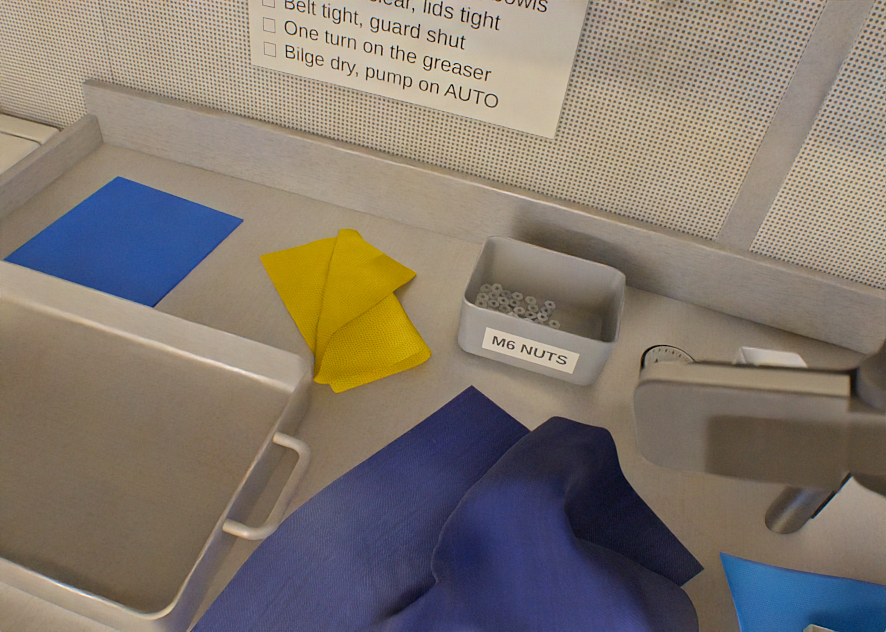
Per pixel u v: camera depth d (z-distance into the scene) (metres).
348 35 0.608
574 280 0.628
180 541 0.435
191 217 0.674
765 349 0.605
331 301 0.592
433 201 0.687
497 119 0.623
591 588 0.405
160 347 0.546
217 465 0.479
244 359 0.529
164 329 0.532
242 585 0.421
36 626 0.386
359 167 0.684
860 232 0.602
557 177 0.651
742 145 0.582
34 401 0.494
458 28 0.578
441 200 0.683
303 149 0.687
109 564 0.417
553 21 0.553
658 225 0.654
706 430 0.127
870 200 0.580
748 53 0.532
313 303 0.611
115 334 0.550
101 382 0.516
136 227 0.652
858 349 0.663
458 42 0.586
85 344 0.540
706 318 0.671
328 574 0.434
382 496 0.481
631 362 0.613
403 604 0.425
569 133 0.618
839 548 0.499
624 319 0.654
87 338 0.545
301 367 0.515
